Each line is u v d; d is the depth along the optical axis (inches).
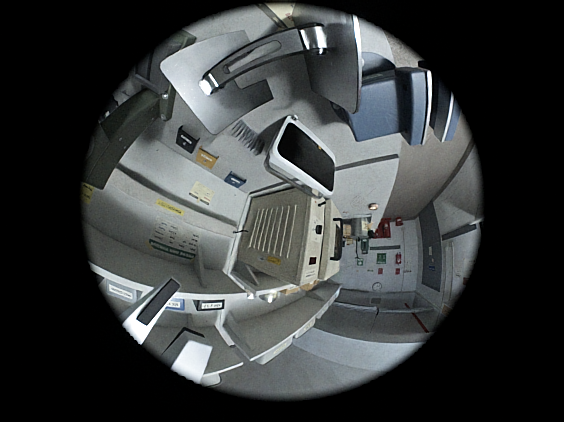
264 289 13.76
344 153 9.84
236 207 21.87
